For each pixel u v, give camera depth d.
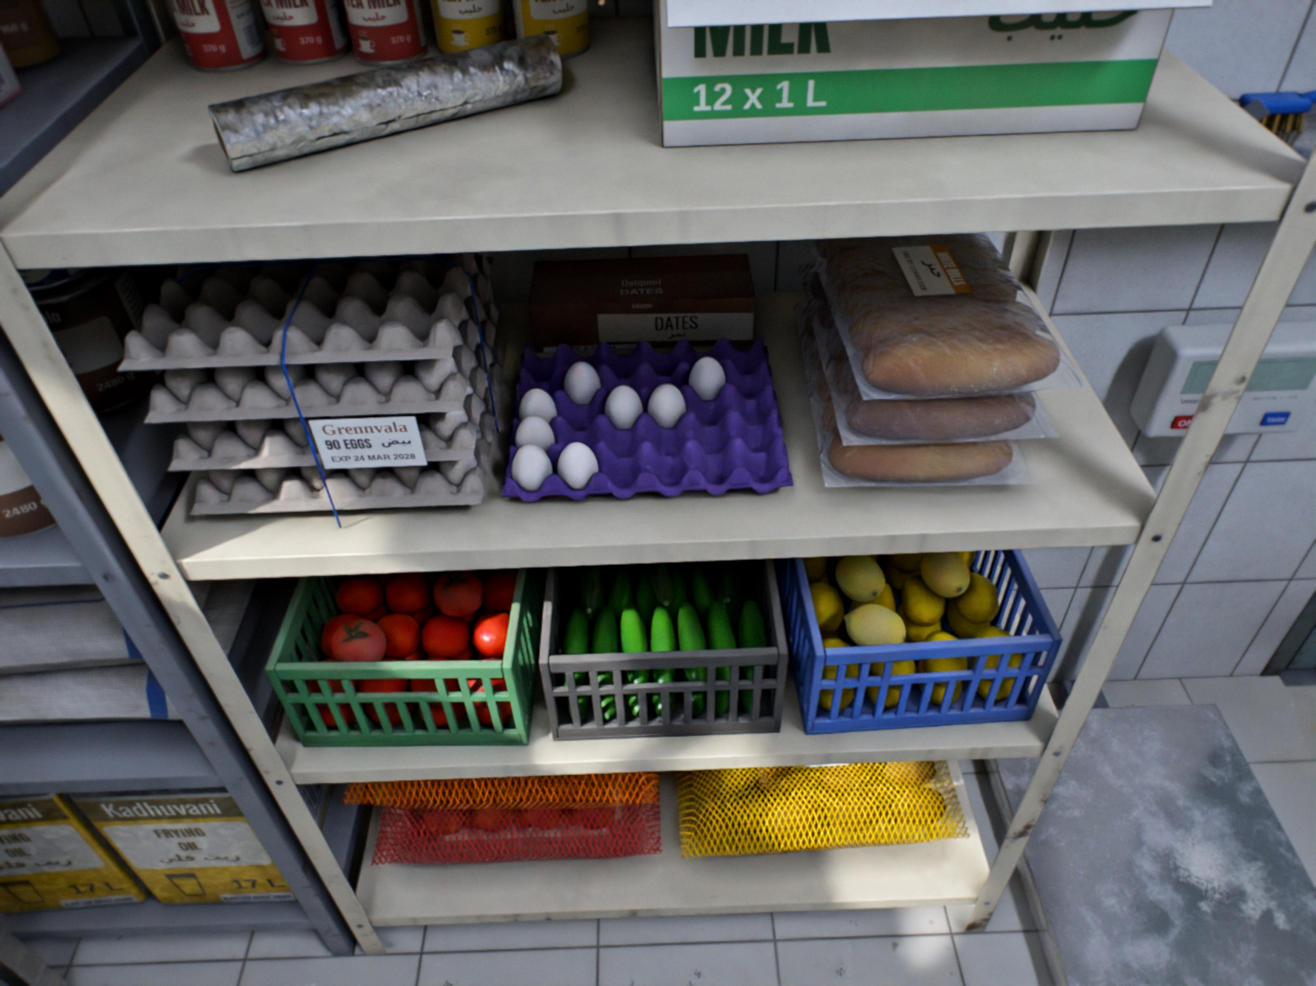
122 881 1.512
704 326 1.199
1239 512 1.658
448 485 0.995
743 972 1.583
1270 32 1.119
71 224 0.732
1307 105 1.124
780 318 1.263
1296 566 1.757
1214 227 1.288
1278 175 0.733
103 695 1.236
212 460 0.947
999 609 1.332
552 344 1.212
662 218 0.726
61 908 1.556
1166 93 0.859
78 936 1.554
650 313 1.184
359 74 0.806
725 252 1.296
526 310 1.296
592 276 1.220
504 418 1.123
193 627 1.031
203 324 0.897
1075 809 1.692
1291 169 0.740
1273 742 1.869
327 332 0.866
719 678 1.225
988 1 0.680
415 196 0.750
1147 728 1.809
